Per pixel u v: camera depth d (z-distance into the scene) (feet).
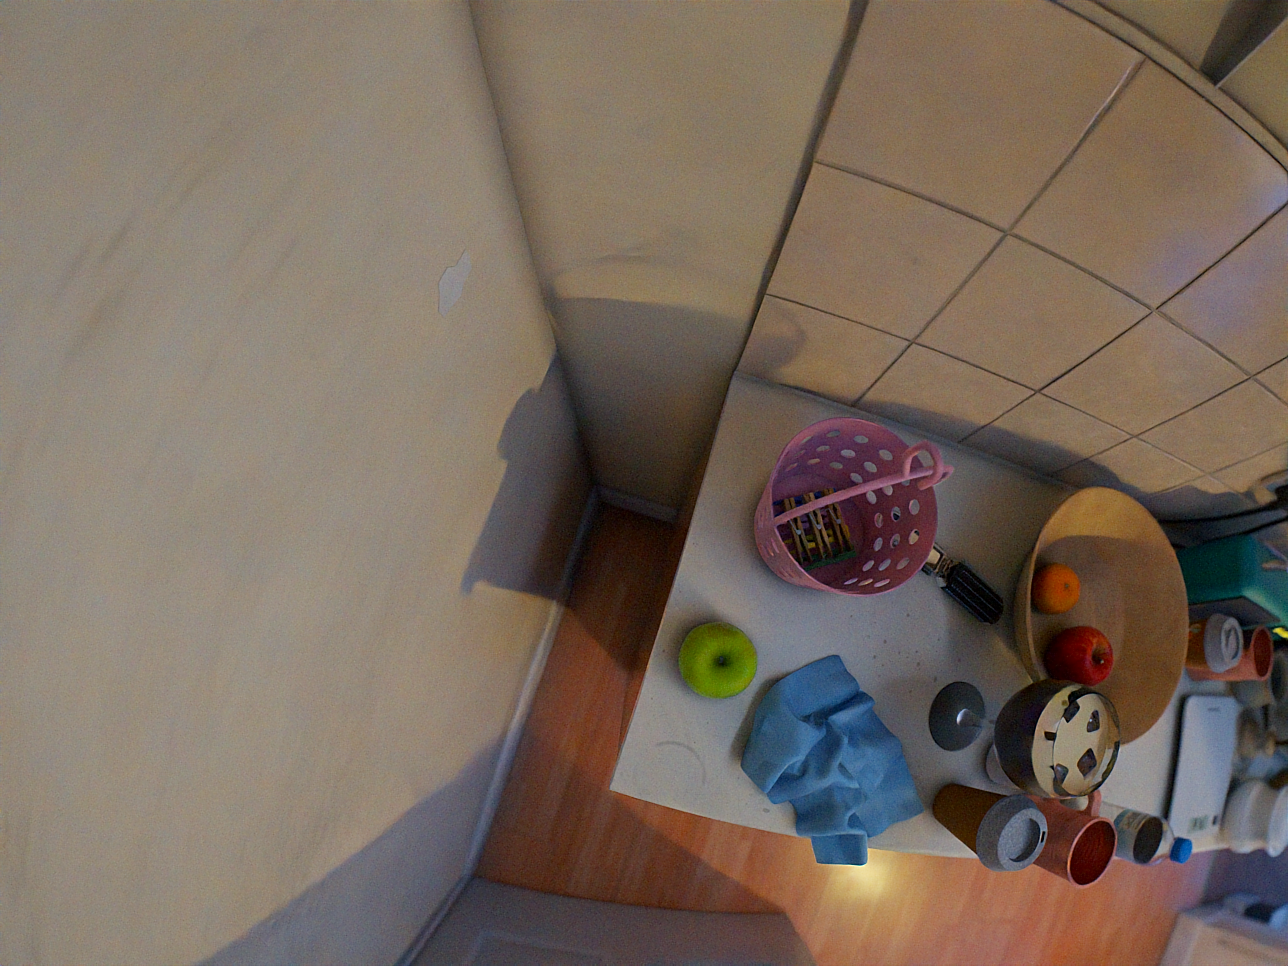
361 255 0.840
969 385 1.443
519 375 1.880
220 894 0.688
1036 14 0.479
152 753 0.548
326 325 0.813
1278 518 1.175
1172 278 0.749
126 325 0.431
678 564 1.766
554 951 2.722
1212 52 0.349
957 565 1.605
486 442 1.758
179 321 0.510
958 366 1.383
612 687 4.211
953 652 1.537
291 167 0.600
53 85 0.224
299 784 1.005
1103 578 1.541
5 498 0.307
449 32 0.786
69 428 0.383
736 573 1.643
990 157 0.760
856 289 1.265
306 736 1.021
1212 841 1.117
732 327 1.671
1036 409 1.402
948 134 0.760
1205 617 1.392
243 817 0.787
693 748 1.451
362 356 0.947
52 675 0.373
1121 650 1.413
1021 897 3.302
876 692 1.500
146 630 0.541
